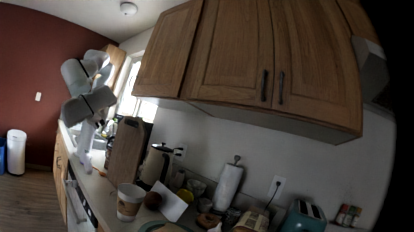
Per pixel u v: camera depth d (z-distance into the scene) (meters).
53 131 1.897
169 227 0.387
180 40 0.741
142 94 0.868
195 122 0.983
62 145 1.199
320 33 0.233
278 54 0.373
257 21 0.439
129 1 1.201
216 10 0.593
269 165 0.610
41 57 1.504
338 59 0.196
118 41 2.273
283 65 0.361
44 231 0.795
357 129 0.146
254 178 0.650
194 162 0.928
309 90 0.295
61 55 1.727
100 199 0.481
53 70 1.705
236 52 0.498
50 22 1.399
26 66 1.364
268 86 0.398
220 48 0.553
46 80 1.664
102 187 0.578
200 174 0.880
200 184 0.809
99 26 1.803
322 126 0.273
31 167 1.649
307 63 0.294
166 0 1.120
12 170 1.196
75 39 1.801
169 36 0.814
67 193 0.668
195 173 0.886
